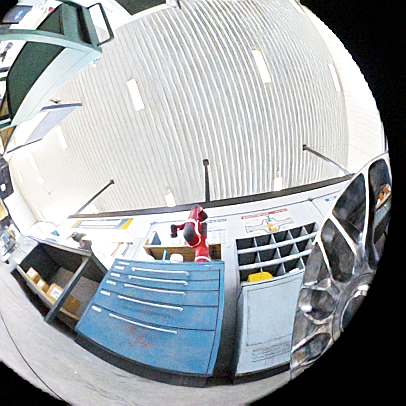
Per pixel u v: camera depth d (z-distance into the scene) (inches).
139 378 11.14
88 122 223.15
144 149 222.06
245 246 56.33
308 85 89.83
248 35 90.55
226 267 56.26
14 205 415.32
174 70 152.87
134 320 28.26
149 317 28.55
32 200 442.21
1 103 25.66
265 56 99.99
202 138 190.33
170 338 21.70
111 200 294.72
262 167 181.12
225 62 127.90
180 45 130.38
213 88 152.38
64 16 6.90
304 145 138.13
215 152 194.13
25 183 405.26
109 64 164.15
